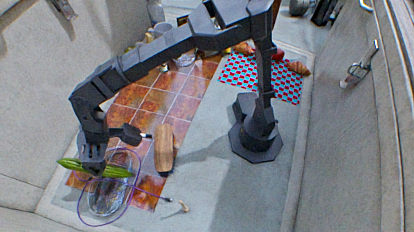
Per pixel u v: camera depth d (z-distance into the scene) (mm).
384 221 222
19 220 321
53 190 510
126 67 241
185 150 595
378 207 257
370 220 267
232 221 555
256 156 609
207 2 231
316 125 605
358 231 288
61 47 409
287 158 633
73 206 506
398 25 262
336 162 418
